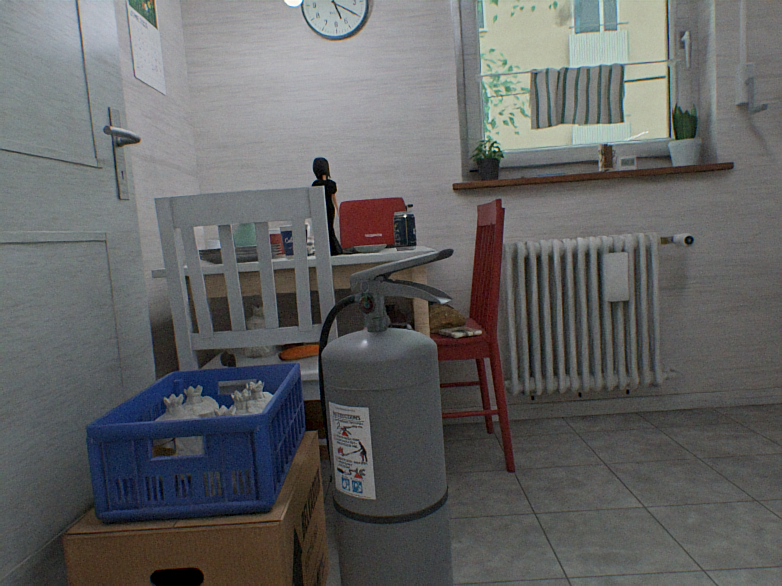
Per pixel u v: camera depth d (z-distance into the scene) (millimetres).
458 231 2313
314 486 1273
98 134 1272
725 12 2219
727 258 2307
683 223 2297
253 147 2294
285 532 960
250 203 1380
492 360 1829
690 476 1749
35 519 1021
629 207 2294
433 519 960
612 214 2298
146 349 1421
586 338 2212
